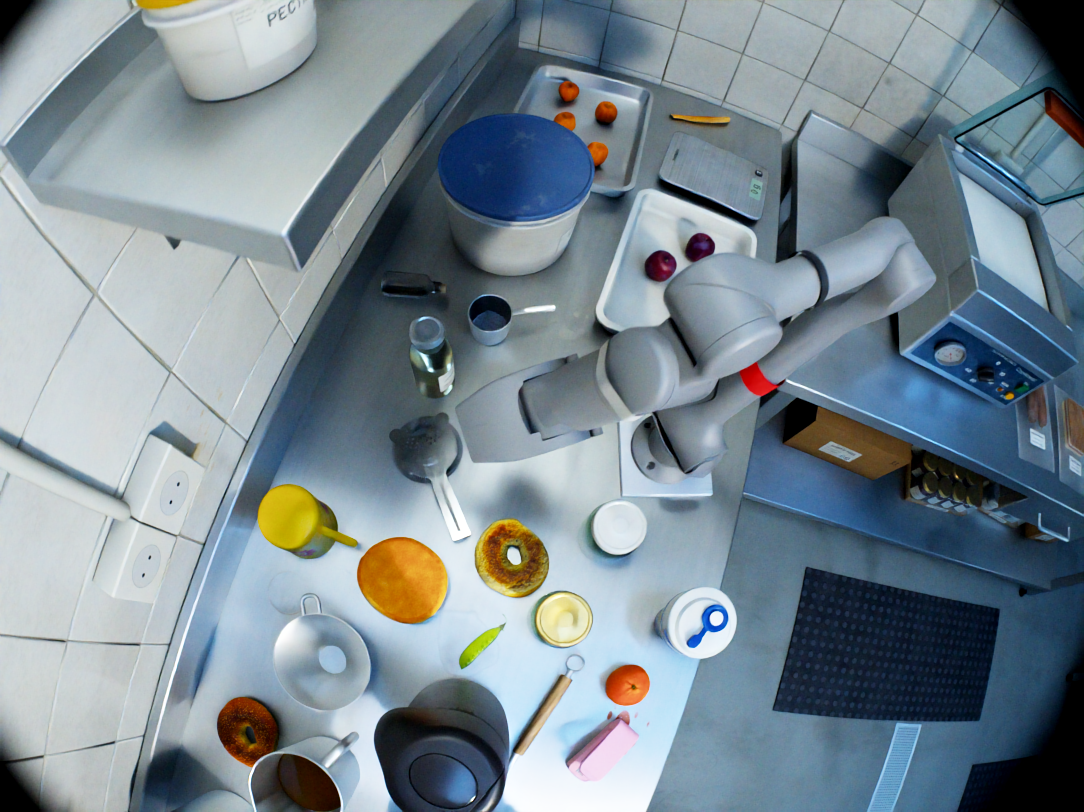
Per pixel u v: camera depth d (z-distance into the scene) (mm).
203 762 601
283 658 634
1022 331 695
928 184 884
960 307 734
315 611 711
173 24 190
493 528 751
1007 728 1373
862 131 1055
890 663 1502
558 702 678
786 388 913
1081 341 1044
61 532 368
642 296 925
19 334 280
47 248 284
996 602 1590
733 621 627
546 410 527
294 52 252
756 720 1438
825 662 1506
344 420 816
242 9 202
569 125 1027
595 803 633
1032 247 813
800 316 537
